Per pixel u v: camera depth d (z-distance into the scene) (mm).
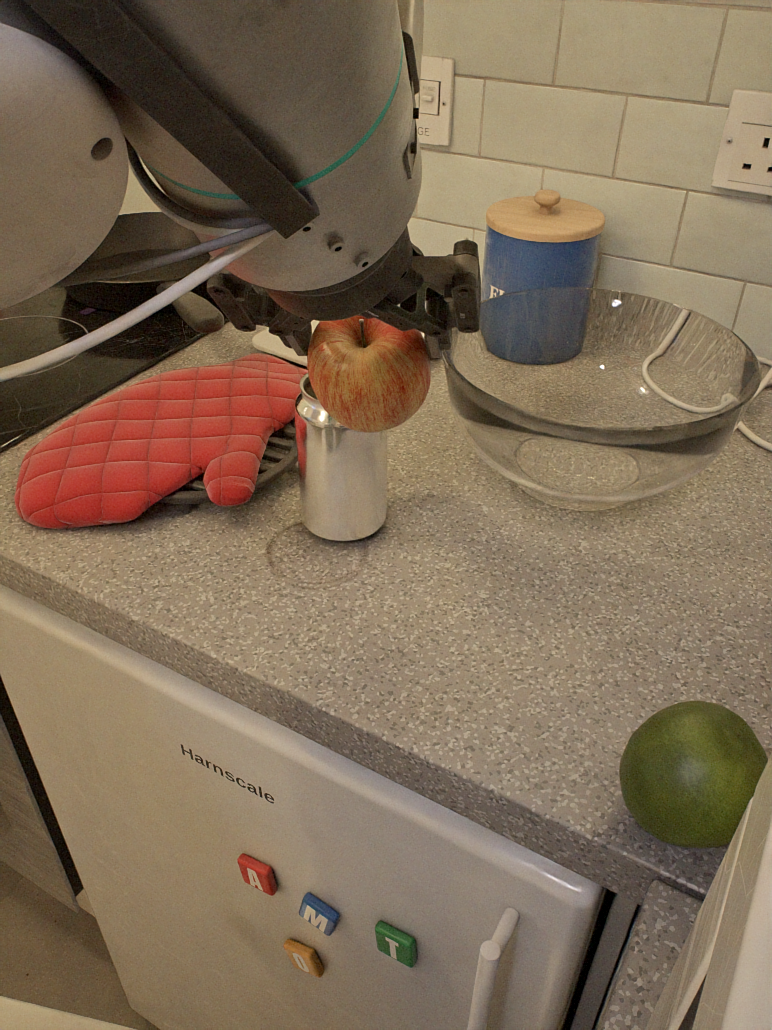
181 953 922
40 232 233
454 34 868
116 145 224
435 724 502
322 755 561
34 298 983
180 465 666
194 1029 1061
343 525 617
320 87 231
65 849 1005
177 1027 1098
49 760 813
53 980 1249
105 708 681
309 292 362
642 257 890
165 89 207
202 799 678
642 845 440
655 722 424
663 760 408
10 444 737
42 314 948
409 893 583
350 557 624
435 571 612
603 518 665
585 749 488
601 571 614
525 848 507
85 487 643
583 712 510
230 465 655
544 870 498
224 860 721
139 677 623
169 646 567
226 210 277
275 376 786
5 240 229
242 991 883
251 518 661
